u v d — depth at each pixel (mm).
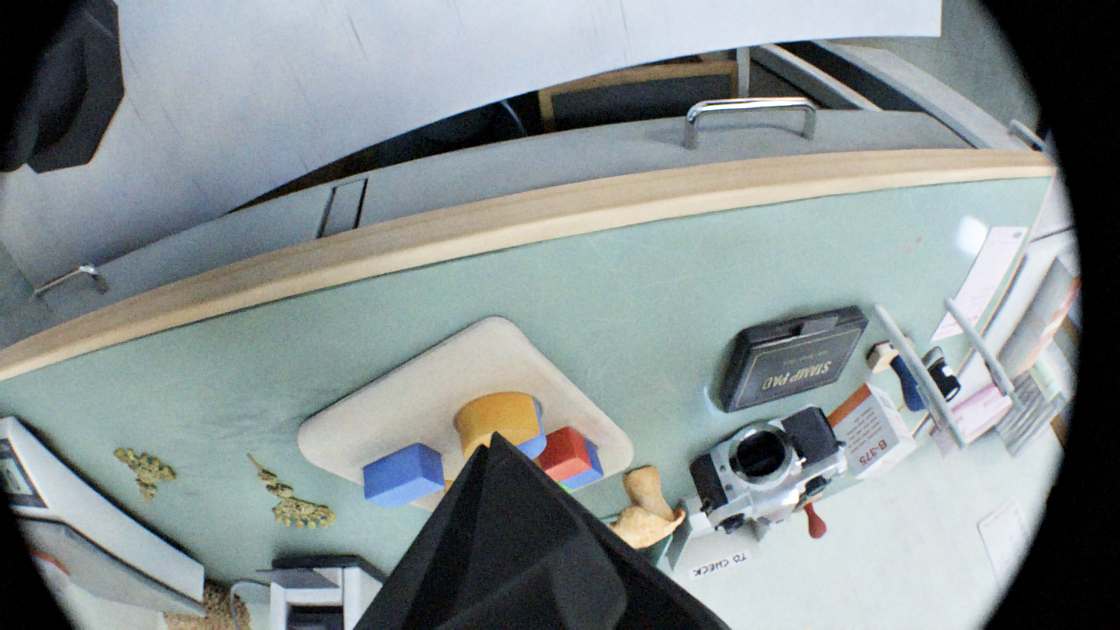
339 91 344
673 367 324
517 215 236
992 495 563
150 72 282
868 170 240
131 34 252
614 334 291
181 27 267
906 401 329
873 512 632
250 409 288
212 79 307
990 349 463
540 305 265
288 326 246
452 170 344
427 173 346
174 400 271
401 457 304
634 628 64
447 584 71
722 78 744
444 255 234
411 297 247
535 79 367
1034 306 405
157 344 236
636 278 263
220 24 277
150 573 363
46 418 263
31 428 268
